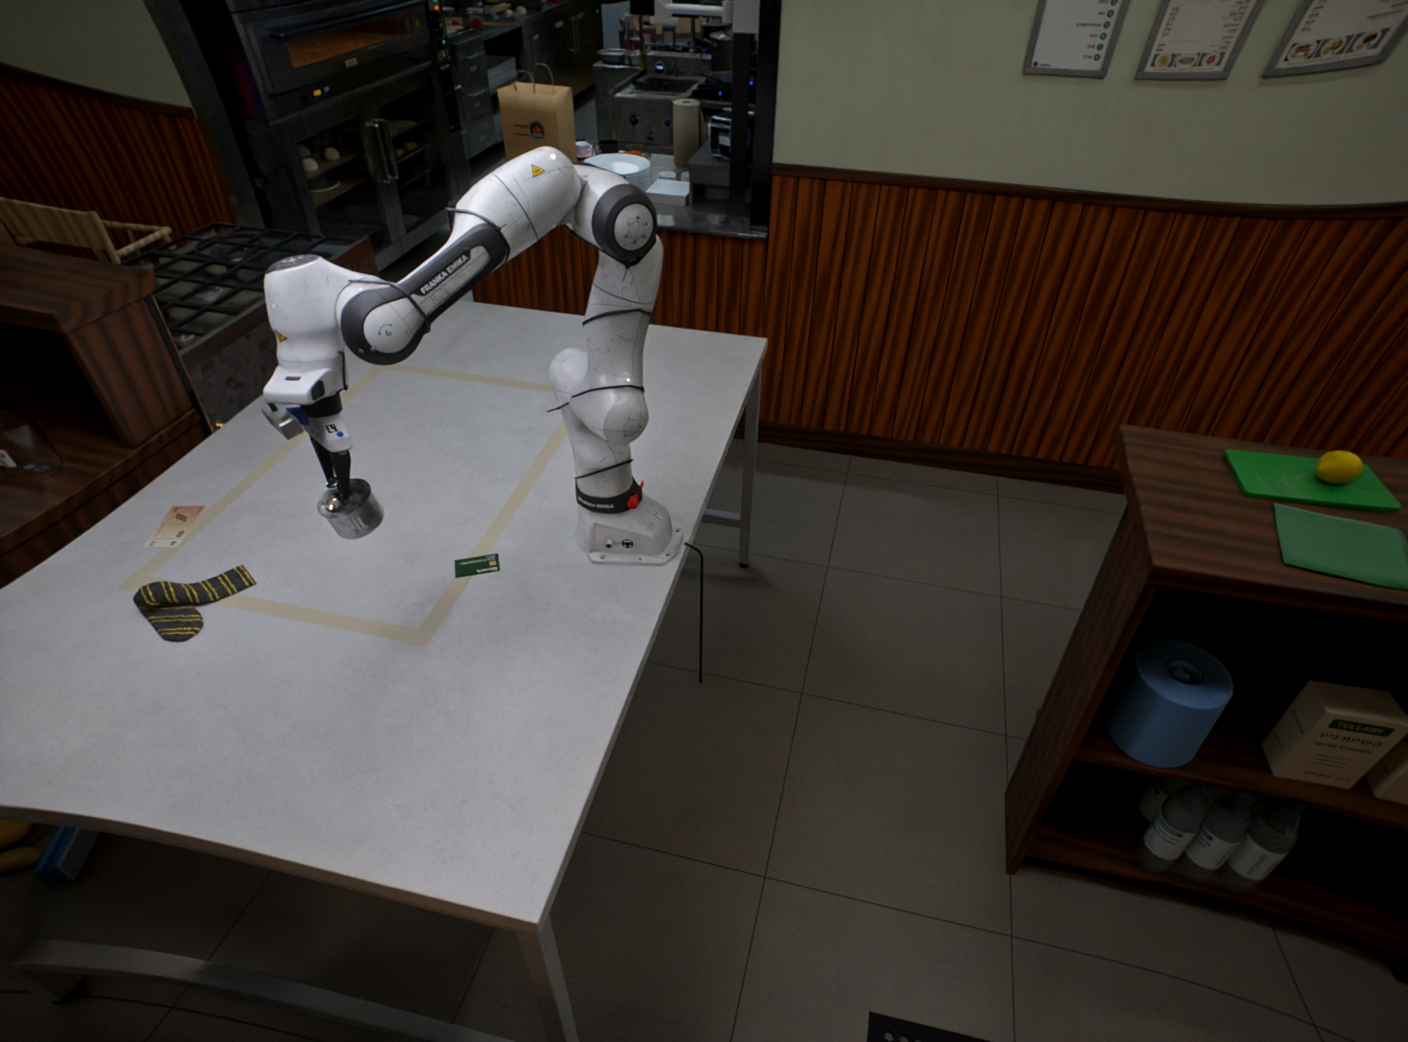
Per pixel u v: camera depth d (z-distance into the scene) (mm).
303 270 1103
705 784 2275
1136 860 2003
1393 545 1437
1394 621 1358
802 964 1913
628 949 1934
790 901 2028
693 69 4974
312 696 1391
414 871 1157
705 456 1957
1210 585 1398
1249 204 2600
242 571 1612
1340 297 2711
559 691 1405
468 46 5839
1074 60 2489
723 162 3103
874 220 2911
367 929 1959
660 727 2419
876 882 2068
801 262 3065
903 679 2573
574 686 1414
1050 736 1898
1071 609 2823
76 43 3279
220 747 1309
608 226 1235
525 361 2299
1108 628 1613
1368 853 2022
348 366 2259
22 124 3544
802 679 2566
